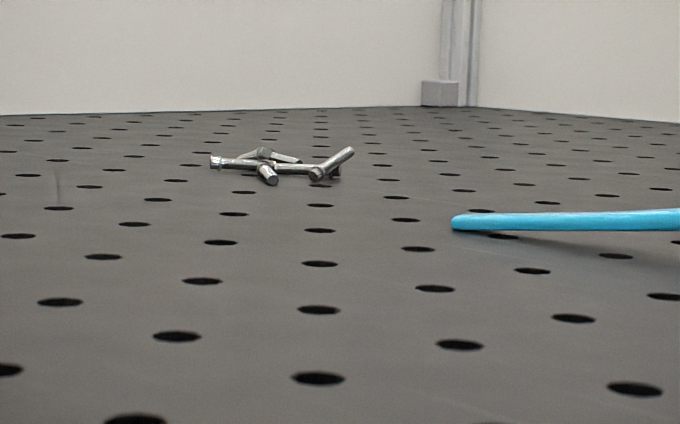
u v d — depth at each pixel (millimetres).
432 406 278
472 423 267
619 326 362
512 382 299
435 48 1366
